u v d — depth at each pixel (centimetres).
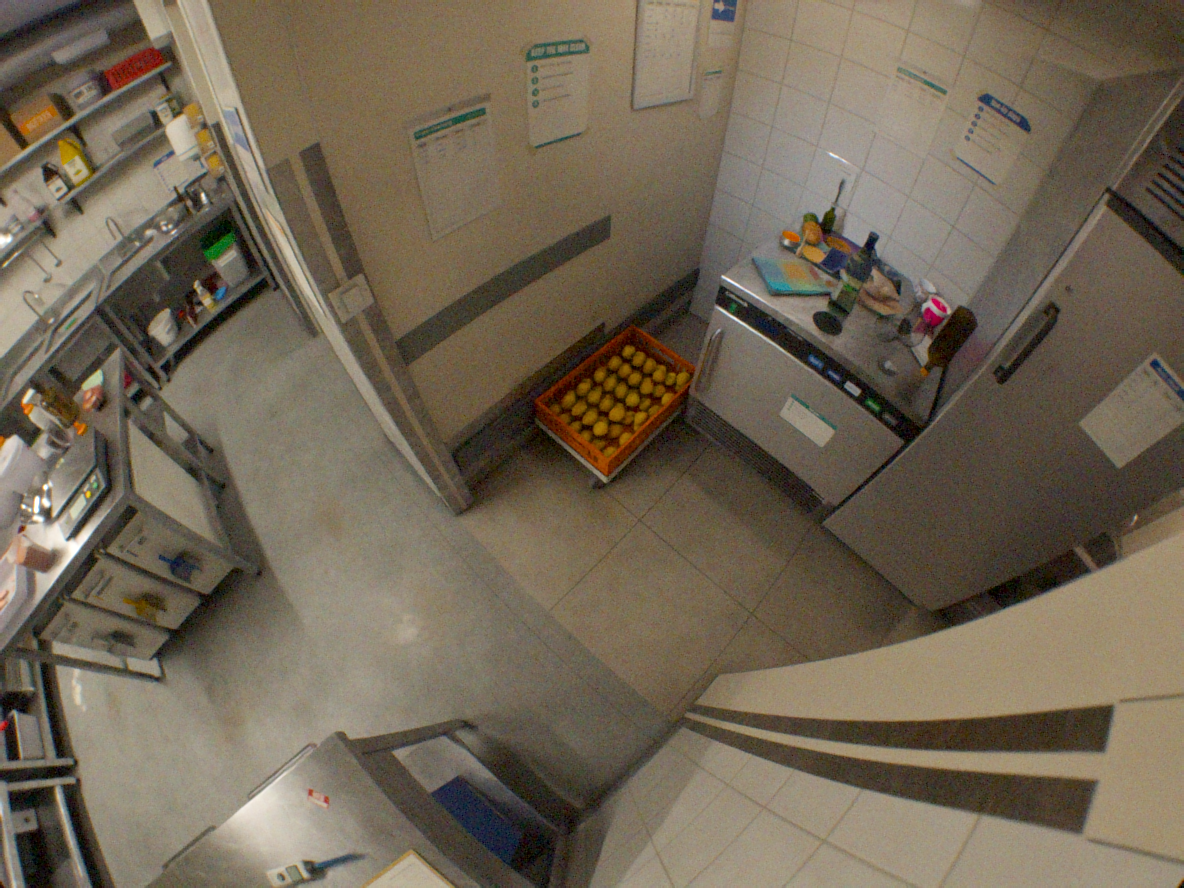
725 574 166.4
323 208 63.0
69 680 101.5
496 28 62.4
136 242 174.6
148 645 114.8
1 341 106.1
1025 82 52.2
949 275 118.7
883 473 121.2
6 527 64.8
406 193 79.6
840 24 82.4
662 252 179.6
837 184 131.1
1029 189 73.1
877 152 110.2
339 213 66.4
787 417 141.1
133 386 192.6
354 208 72.5
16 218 81.2
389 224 81.8
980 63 59.0
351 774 55.3
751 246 183.6
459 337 123.3
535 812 101.0
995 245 95.9
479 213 98.5
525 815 100.1
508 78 74.9
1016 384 68.9
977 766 20.7
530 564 168.2
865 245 96.5
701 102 125.7
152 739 102.1
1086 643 17.6
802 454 146.4
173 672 124.1
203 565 132.1
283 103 43.0
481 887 45.7
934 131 87.9
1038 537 79.2
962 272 113.4
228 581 153.8
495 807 101.0
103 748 89.3
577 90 89.9
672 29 90.4
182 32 65.7
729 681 126.7
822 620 154.6
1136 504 47.4
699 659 149.0
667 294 204.6
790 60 106.2
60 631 67.6
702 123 135.4
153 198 168.8
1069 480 64.4
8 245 81.6
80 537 70.4
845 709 53.0
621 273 166.9
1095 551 80.6
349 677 139.4
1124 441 46.8
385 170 71.8
